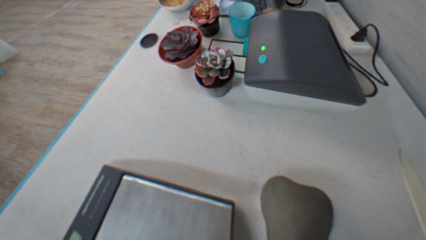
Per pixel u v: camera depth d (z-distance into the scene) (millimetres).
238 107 310
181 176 242
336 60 229
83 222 203
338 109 242
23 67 1527
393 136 252
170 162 256
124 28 1842
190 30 392
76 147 287
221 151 260
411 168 221
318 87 207
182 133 286
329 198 192
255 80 244
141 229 183
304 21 299
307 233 159
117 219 191
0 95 1306
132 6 2224
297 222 162
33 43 1805
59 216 223
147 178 226
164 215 189
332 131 265
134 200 202
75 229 202
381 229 187
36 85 1346
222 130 283
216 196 212
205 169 245
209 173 241
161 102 334
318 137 261
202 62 300
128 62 430
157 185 211
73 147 287
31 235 212
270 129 276
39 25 2095
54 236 210
